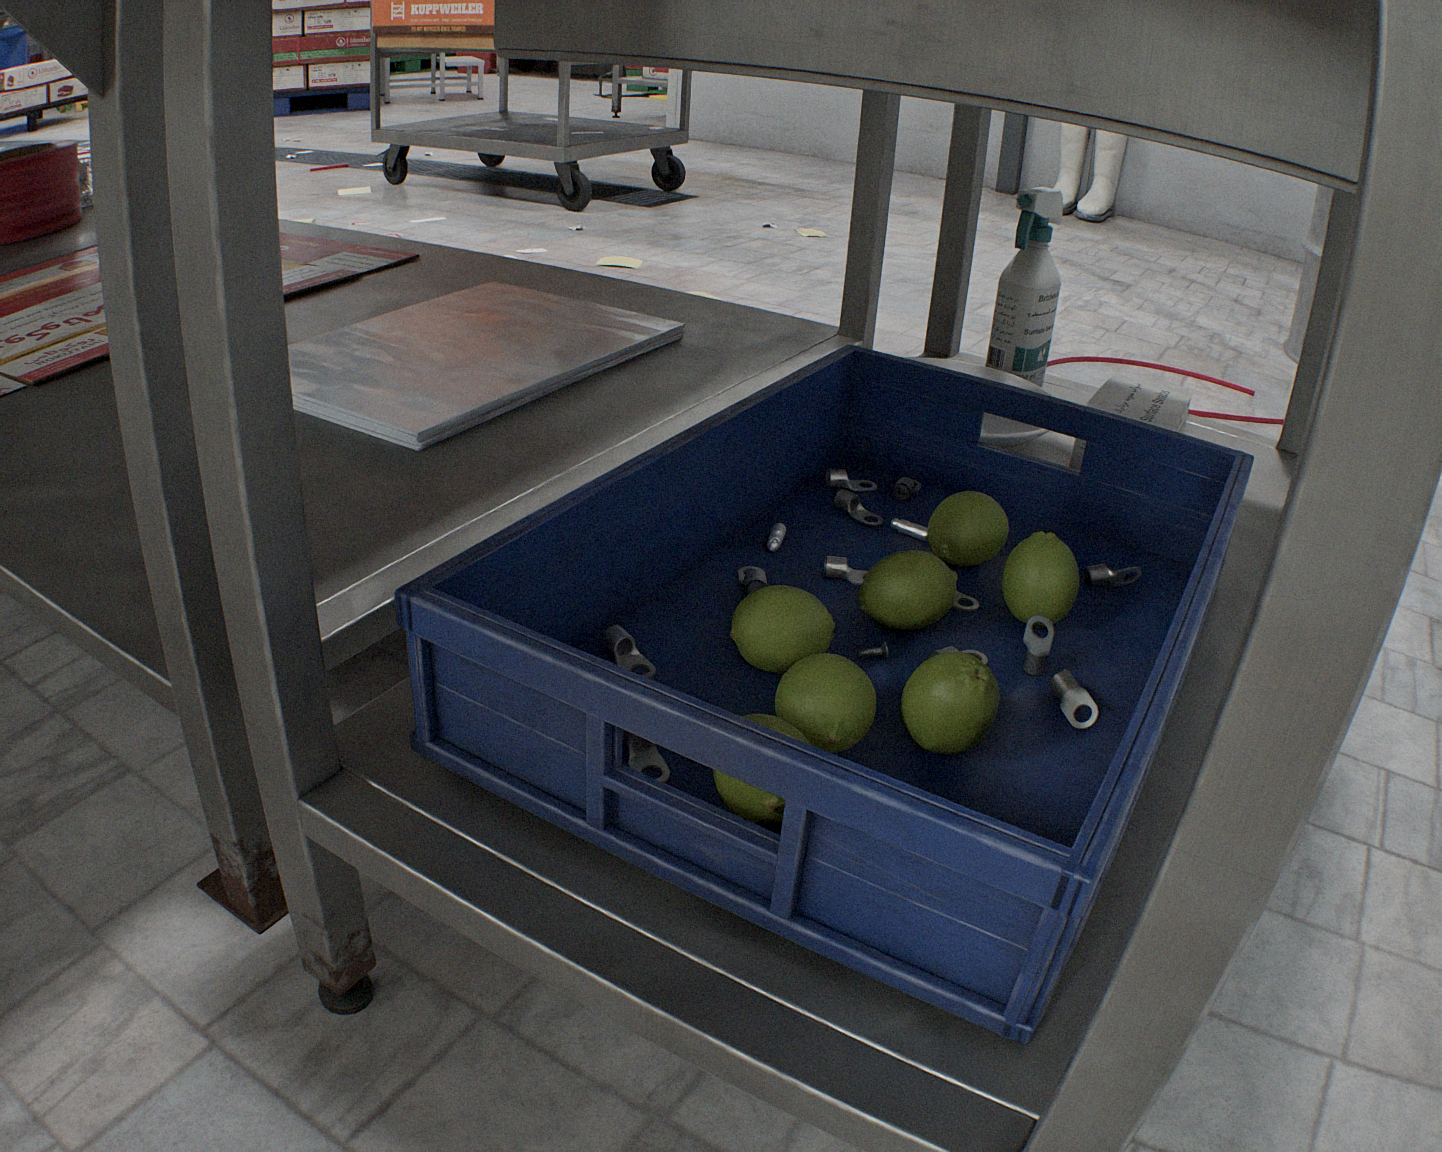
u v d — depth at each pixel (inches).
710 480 34.23
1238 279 127.13
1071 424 37.47
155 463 24.25
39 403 46.71
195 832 35.62
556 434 44.96
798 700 25.88
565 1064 28.90
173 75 17.45
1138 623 33.20
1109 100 16.93
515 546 26.61
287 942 31.85
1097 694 29.71
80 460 41.17
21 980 28.79
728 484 35.38
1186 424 51.17
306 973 30.87
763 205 138.14
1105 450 37.15
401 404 45.13
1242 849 12.48
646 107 244.24
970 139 51.66
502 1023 29.99
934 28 18.02
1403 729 44.05
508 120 145.38
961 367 50.10
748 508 37.23
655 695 21.25
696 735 20.78
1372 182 8.81
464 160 163.38
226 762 29.04
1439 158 8.25
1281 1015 30.32
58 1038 27.22
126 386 23.70
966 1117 18.48
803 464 40.08
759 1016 20.52
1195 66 15.83
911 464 41.64
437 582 24.52
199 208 18.43
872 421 41.80
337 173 152.62
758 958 21.83
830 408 40.63
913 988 20.43
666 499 32.24
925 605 30.71
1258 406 82.29
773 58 19.92
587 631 30.76
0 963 29.19
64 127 247.51
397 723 27.91
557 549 28.21
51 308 60.34
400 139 135.35
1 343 54.50
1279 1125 26.56
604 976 21.22
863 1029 20.30
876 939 20.97
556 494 40.06
